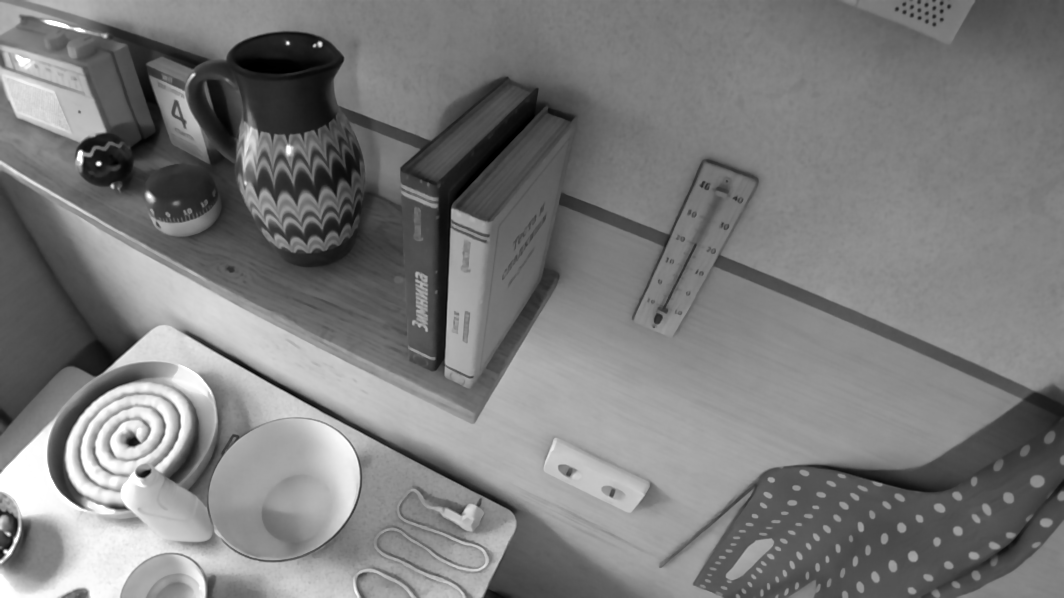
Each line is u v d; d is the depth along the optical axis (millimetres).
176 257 501
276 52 424
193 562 793
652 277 510
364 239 555
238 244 525
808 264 440
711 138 406
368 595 861
